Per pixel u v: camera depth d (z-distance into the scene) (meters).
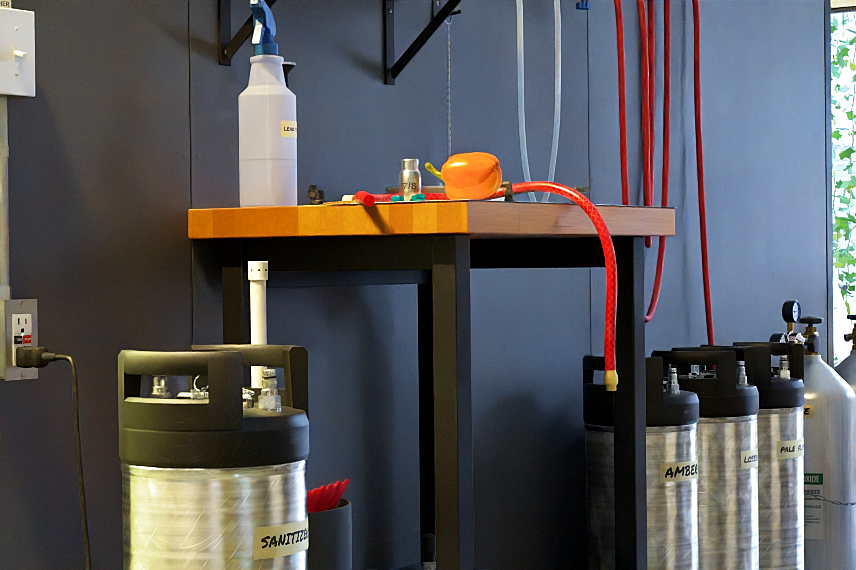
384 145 3.379
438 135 3.518
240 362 2.207
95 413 2.789
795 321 4.471
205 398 2.285
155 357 2.215
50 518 2.715
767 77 4.689
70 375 2.748
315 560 2.558
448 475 2.733
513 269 3.728
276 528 2.236
